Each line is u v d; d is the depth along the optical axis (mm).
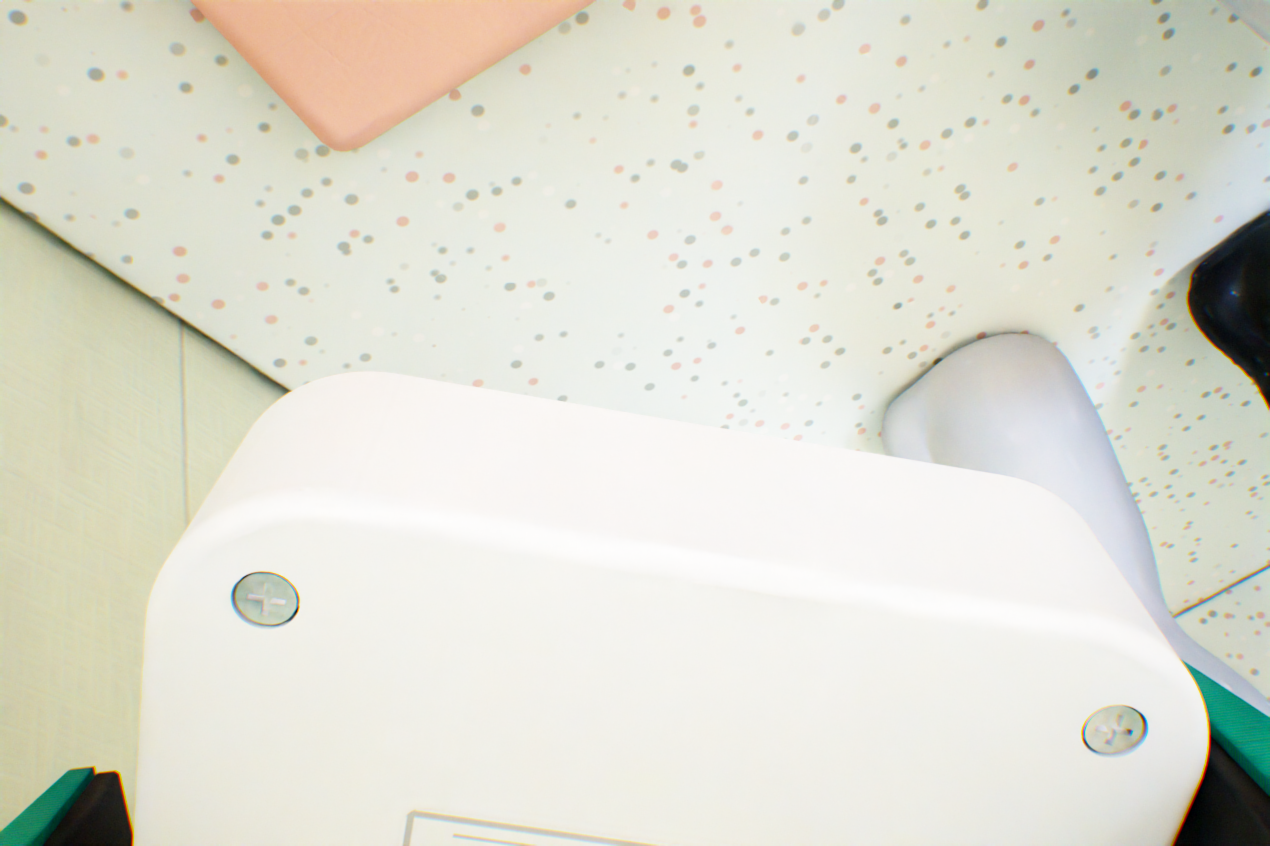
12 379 192
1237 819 85
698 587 82
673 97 227
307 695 85
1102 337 301
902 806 88
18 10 189
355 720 86
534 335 258
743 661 84
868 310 276
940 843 90
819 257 262
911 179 253
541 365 264
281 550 81
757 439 100
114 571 187
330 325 243
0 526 173
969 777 87
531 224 238
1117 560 260
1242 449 348
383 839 89
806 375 285
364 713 85
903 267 269
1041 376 278
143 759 87
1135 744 87
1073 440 269
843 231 258
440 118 218
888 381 293
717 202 245
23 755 155
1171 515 363
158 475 209
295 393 99
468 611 82
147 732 86
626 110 226
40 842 97
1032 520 96
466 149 224
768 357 278
